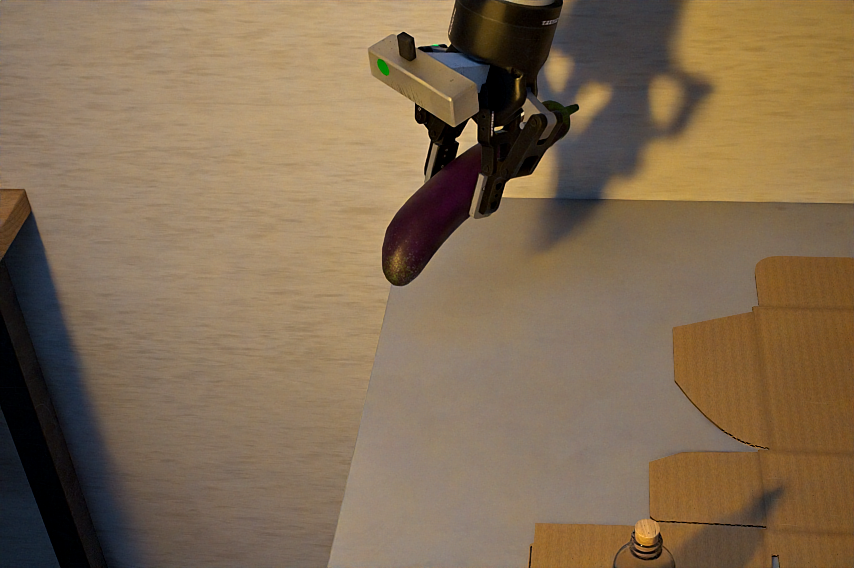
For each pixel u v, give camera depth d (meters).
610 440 1.004
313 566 1.667
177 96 1.242
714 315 1.111
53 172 1.318
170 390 1.496
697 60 1.151
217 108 1.245
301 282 1.370
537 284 1.159
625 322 1.111
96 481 1.614
